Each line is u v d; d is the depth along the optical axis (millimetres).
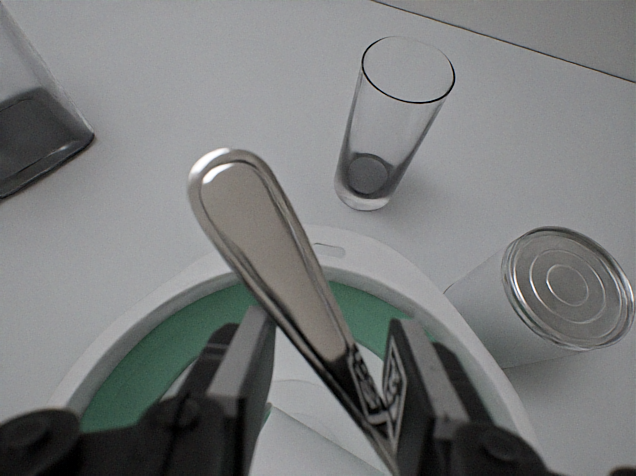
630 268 363
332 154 394
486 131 428
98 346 203
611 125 450
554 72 485
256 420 74
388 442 86
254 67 442
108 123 388
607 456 286
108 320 300
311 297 88
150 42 446
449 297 309
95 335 294
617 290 231
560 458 283
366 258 239
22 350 285
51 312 299
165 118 397
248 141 392
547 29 475
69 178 355
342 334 88
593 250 243
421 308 228
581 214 387
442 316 226
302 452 193
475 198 384
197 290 226
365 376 87
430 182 389
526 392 303
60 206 341
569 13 451
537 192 395
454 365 80
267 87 429
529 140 427
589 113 456
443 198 381
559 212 386
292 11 495
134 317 210
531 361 258
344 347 87
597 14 442
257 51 455
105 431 56
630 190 407
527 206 386
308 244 91
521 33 490
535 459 51
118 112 395
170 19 468
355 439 258
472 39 501
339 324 88
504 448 50
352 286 252
